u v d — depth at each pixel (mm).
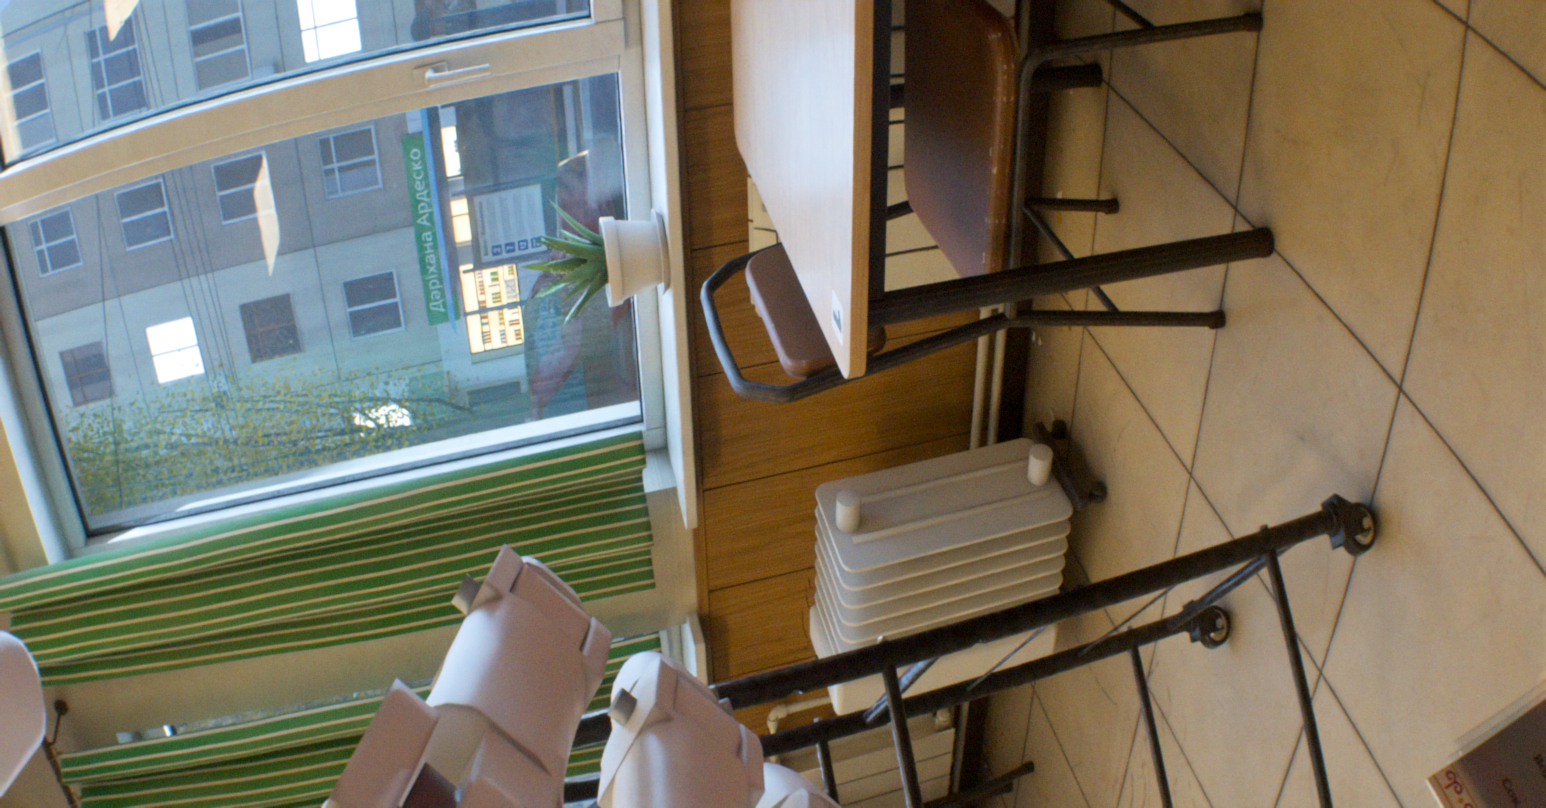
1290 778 1765
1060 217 2420
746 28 1873
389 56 2127
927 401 2684
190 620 2254
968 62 1646
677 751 107
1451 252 1261
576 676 105
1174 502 2092
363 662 2611
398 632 2444
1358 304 1480
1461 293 1251
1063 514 2360
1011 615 1378
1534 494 1141
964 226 1756
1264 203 1683
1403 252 1362
